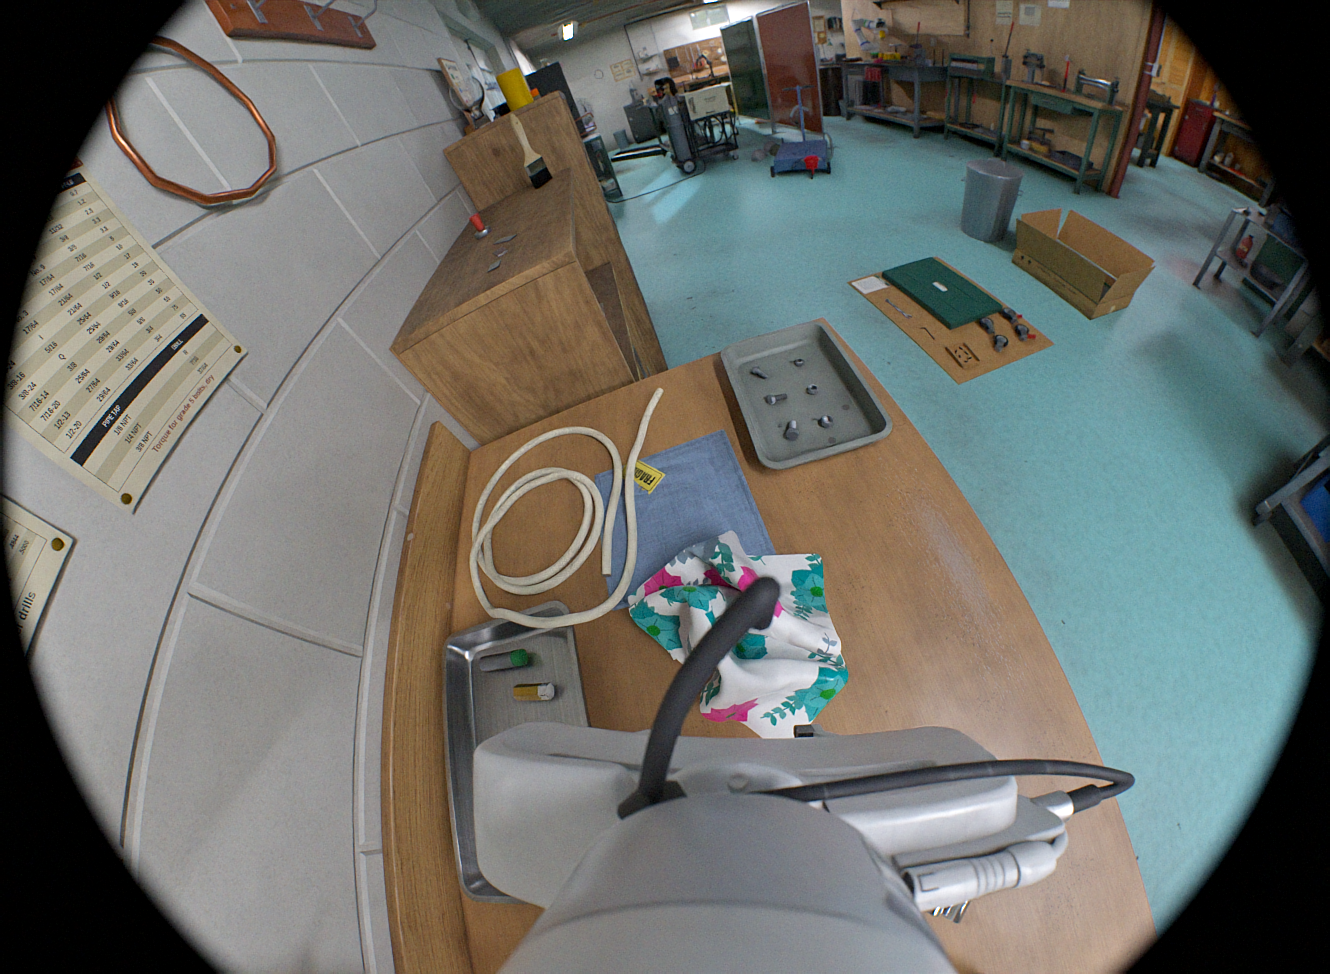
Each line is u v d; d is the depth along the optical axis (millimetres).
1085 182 2153
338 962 128
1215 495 770
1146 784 498
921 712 275
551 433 598
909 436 429
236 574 225
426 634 414
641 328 1541
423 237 694
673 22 4913
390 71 611
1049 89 1733
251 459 268
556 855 85
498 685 399
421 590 434
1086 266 1260
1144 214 1734
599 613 392
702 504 461
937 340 1617
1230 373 922
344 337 432
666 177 4270
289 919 123
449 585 490
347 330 444
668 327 2239
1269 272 745
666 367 1727
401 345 524
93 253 107
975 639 291
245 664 205
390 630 377
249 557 243
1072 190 2133
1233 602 582
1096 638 790
